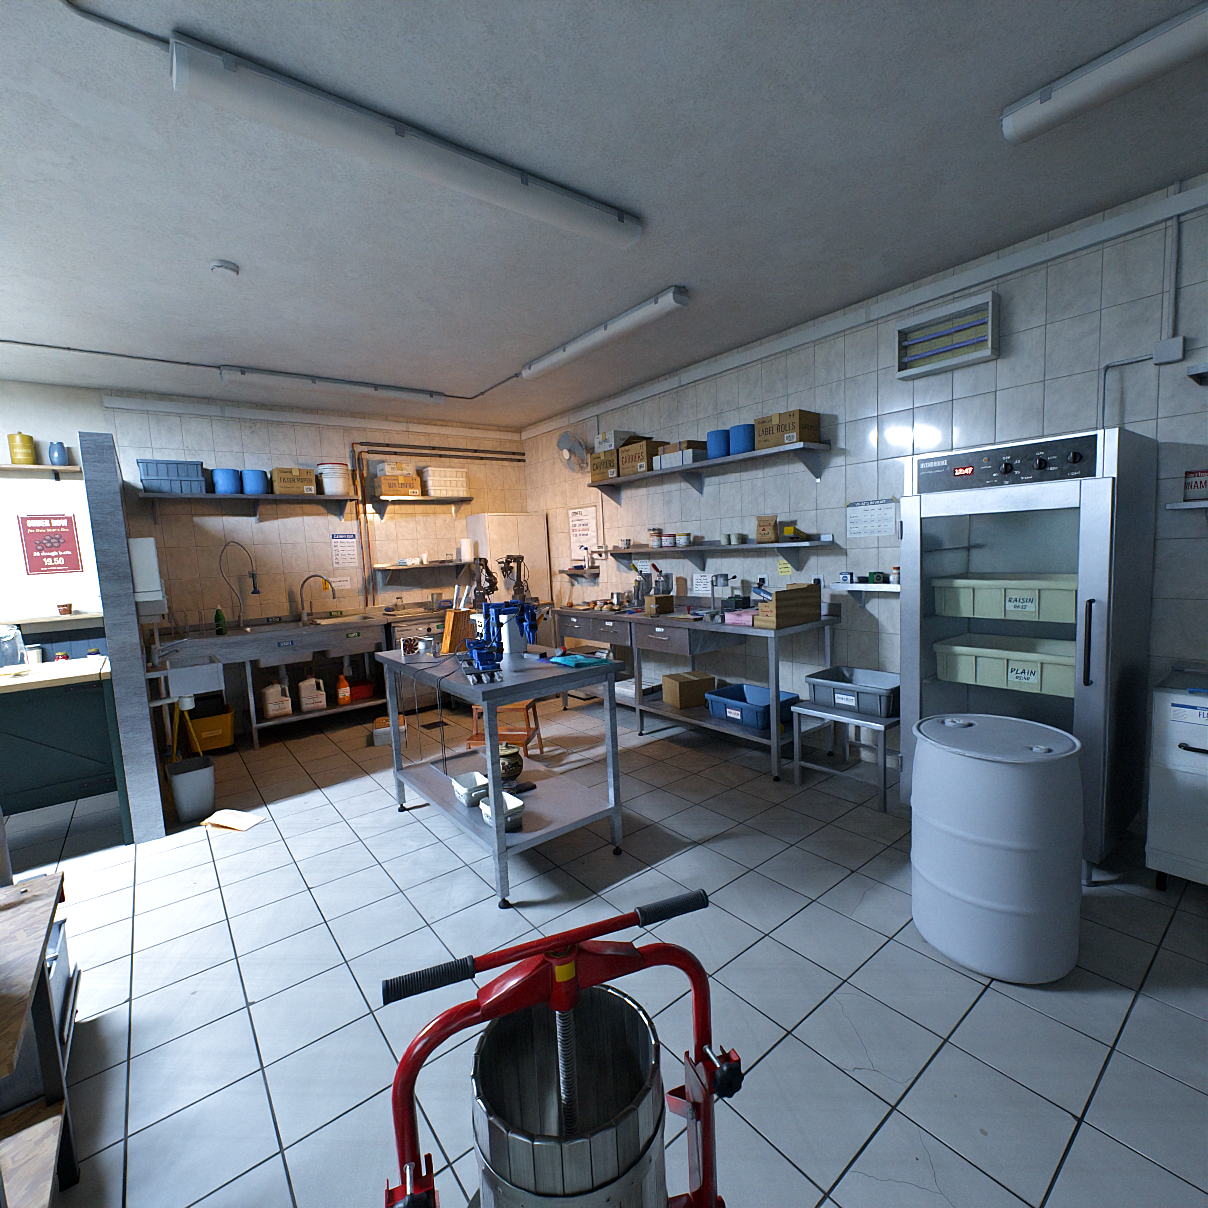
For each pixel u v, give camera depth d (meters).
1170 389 2.431
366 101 1.720
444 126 1.836
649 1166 0.860
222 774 3.993
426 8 1.437
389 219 2.326
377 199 2.193
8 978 1.019
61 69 1.558
